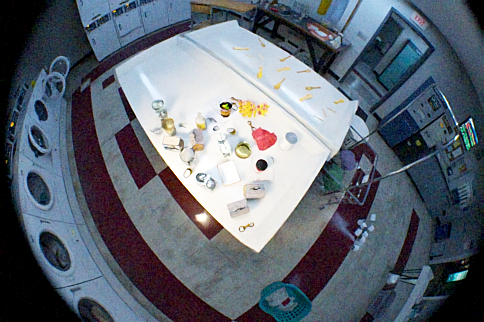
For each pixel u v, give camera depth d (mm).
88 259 510
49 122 739
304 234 1457
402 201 1893
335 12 1552
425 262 1166
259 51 1402
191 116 920
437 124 1332
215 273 1104
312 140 932
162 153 775
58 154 850
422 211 1872
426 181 1775
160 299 764
